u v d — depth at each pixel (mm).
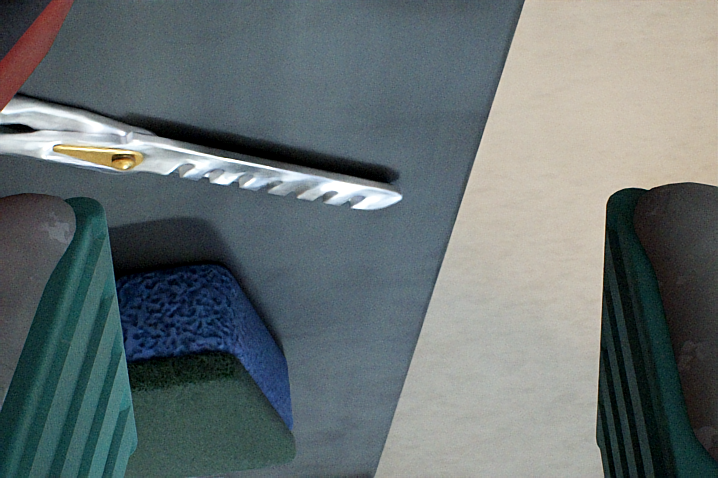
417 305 498
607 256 134
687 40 892
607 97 877
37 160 379
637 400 118
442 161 404
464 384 818
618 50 887
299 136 383
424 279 478
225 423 472
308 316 496
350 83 361
